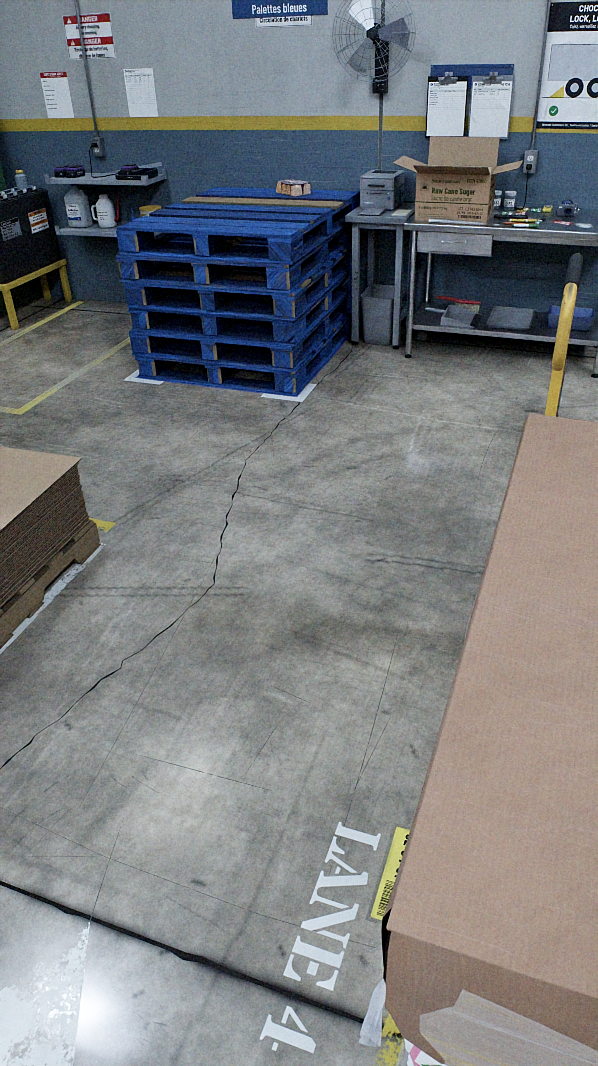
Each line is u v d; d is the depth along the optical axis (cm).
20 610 256.3
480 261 461.4
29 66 491.4
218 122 469.8
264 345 401.5
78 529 285.4
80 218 520.8
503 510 113.7
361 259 486.7
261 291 383.9
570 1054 61.0
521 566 101.8
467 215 402.2
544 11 380.8
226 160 481.4
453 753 76.2
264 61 440.7
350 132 446.3
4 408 412.4
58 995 157.5
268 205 434.0
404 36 392.4
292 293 380.0
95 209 533.0
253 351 432.4
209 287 392.7
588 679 83.9
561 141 410.7
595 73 387.8
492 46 397.3
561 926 61.0
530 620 92.6
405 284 485.7
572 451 128.4
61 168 501.8
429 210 407.2
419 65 414.3
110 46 466.0
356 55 405.5
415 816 72.9
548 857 66.2
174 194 506.4
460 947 60.0
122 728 219.2
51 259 548.2
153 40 455.6
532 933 60.7
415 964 61.9
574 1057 61.0
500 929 61.1
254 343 402.9
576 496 116.1
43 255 539.2
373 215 426.1
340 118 443.9
